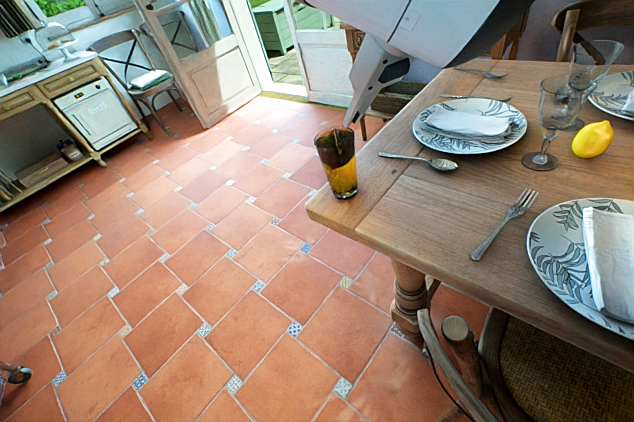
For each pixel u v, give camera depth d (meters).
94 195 2.553
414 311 1.026
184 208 2.138
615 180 0.581
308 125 2.606
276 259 1.623
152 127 3.358
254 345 1.308
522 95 0.855
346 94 2.585
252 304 1.457
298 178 2.096
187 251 1.818
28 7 2.563
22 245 2.253
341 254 1.553
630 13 0.939
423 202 0.649
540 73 0.918
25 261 2.103
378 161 0.784
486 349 0.699
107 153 3.120
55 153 2.777
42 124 2.804
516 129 0.731
